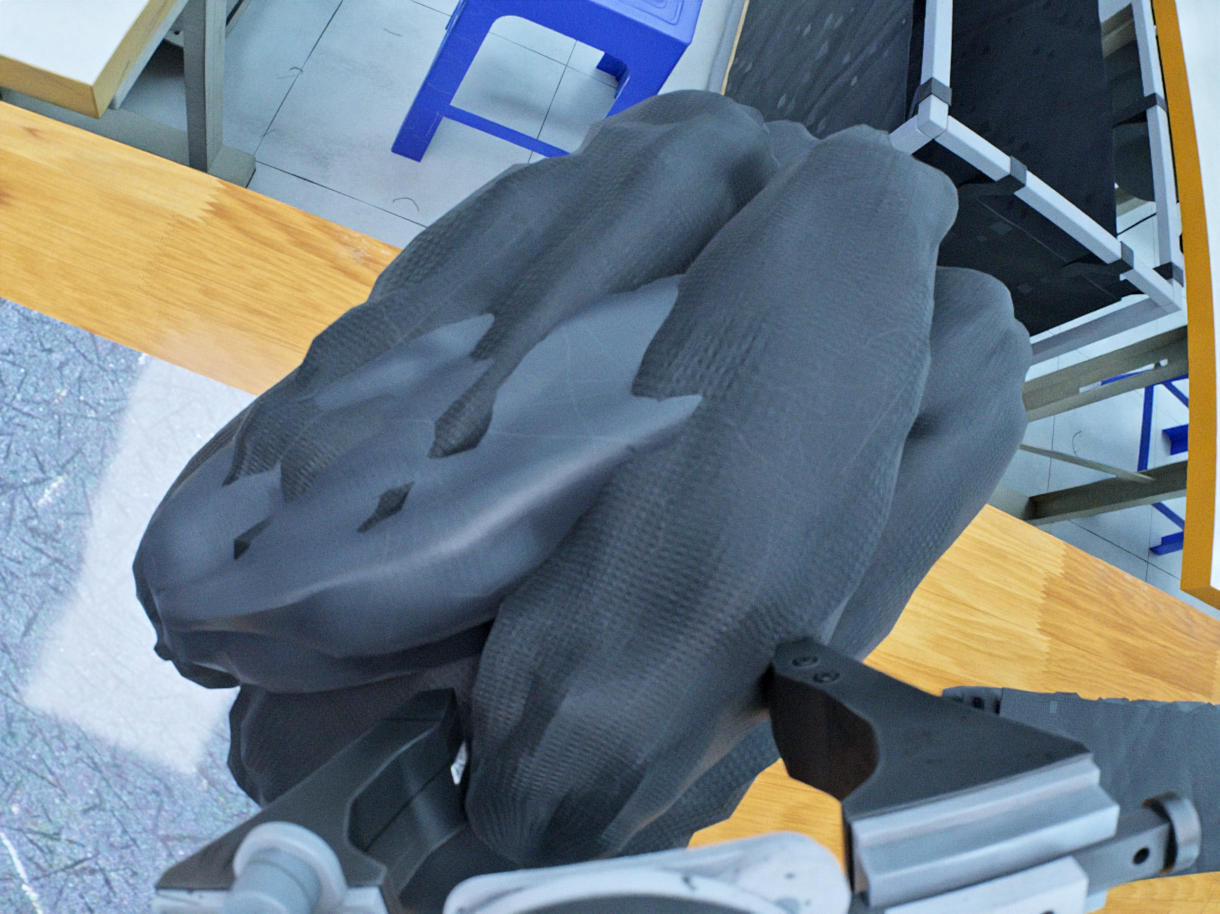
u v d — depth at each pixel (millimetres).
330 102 1288
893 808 123
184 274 446
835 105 974
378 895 124
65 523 400
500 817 179
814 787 177
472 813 178
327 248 479
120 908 372
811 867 98
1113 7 1998
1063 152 1063
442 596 196
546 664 189
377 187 1294
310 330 468
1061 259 869
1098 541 1753
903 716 150
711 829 502
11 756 367
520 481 200
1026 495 1615
